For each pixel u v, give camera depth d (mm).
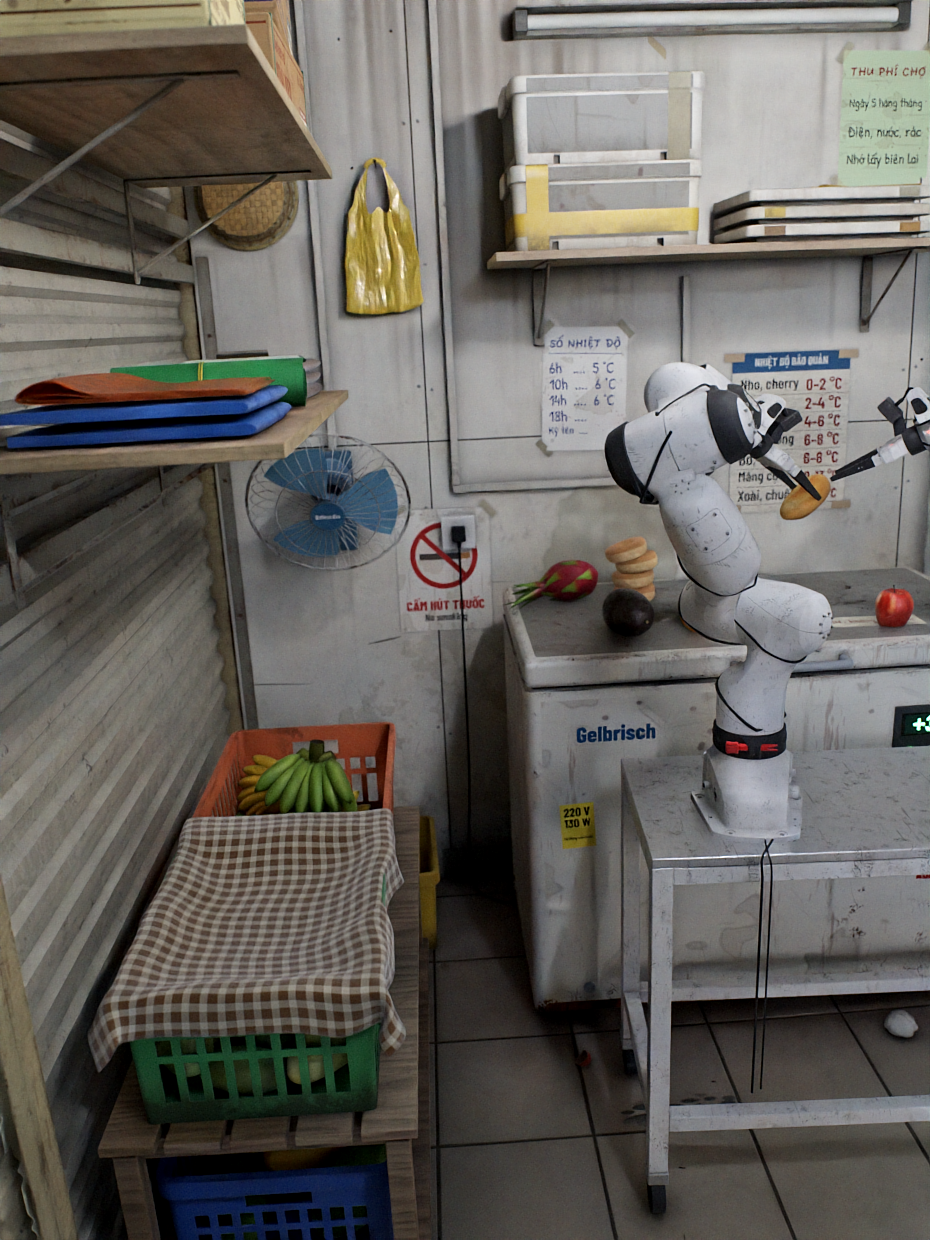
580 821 2098
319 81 2309
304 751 2057
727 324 2506
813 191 2133
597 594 2460
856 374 2555
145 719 1997
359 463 2557
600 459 2584
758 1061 2117
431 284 2446
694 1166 1859
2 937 1203
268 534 2596
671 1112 1718
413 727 2762
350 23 2278
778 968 2223
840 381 2553
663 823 1675
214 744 2529
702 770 1755
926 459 2624
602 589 2503
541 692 2016
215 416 1249
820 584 2460
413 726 2761
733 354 2521
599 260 2263
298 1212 1684
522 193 2115
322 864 1724
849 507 2644
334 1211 1576
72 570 1616
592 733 2045
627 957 2017
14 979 1228
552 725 2036
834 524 2661
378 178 2374
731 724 1665
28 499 1335
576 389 2530
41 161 1436
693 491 1442
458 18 2287
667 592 2450
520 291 2461
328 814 1842
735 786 1630
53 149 1625
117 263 1782
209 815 1940
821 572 2571
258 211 2335
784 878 1575
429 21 2269
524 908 2381
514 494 2598
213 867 1726
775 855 1562
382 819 1808
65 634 1560
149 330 2131
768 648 1586
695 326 2503
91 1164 1526
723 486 2619
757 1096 2021
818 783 1790
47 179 1148
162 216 2113
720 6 2253
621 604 2071
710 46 2328
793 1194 1786
